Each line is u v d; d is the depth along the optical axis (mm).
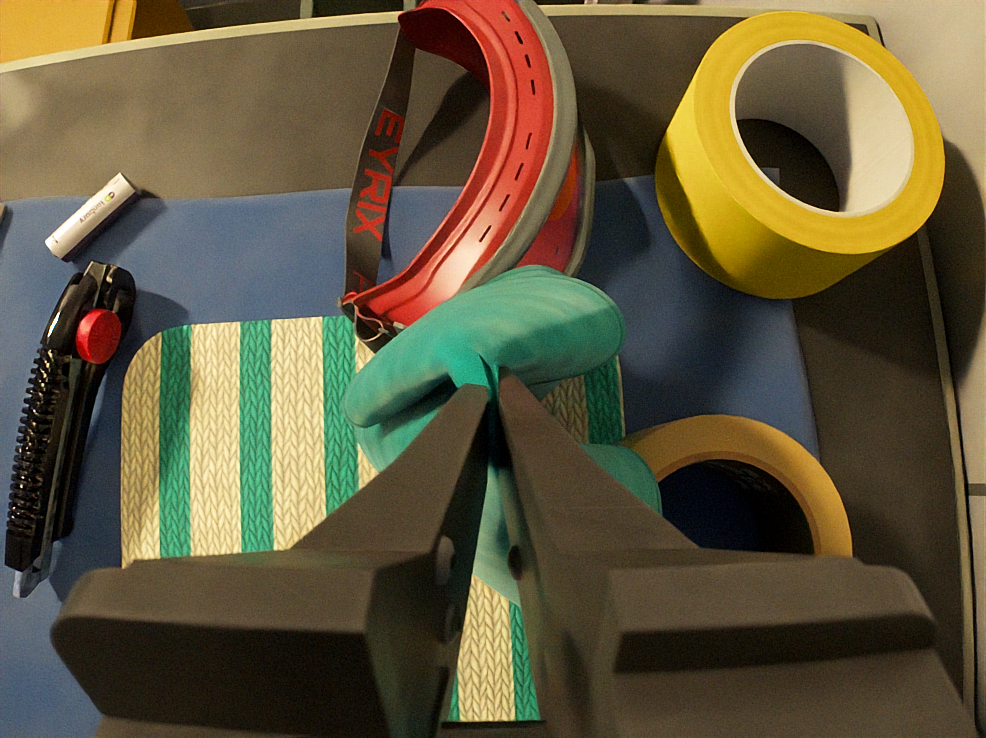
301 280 290
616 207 296
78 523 272
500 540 153
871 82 248
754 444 227
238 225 294
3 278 291
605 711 52
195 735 55
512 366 129
